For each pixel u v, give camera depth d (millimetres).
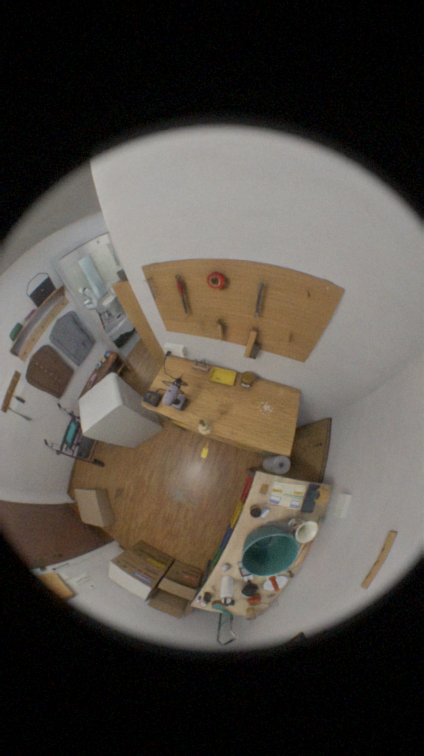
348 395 753
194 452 1601
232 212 231
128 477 1452
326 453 937
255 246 322
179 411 890
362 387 633
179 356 1099
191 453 1597
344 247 194
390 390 455
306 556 459
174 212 244
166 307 651
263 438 789
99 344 1685
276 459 1160
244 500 1246
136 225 280
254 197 169
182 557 963
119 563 490
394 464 296
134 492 1365
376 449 460
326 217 144
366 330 377
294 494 711
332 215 127
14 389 501
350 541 273
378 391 560
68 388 1323
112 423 1040
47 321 771
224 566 476
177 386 750
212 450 1604
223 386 950
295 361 724
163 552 981
